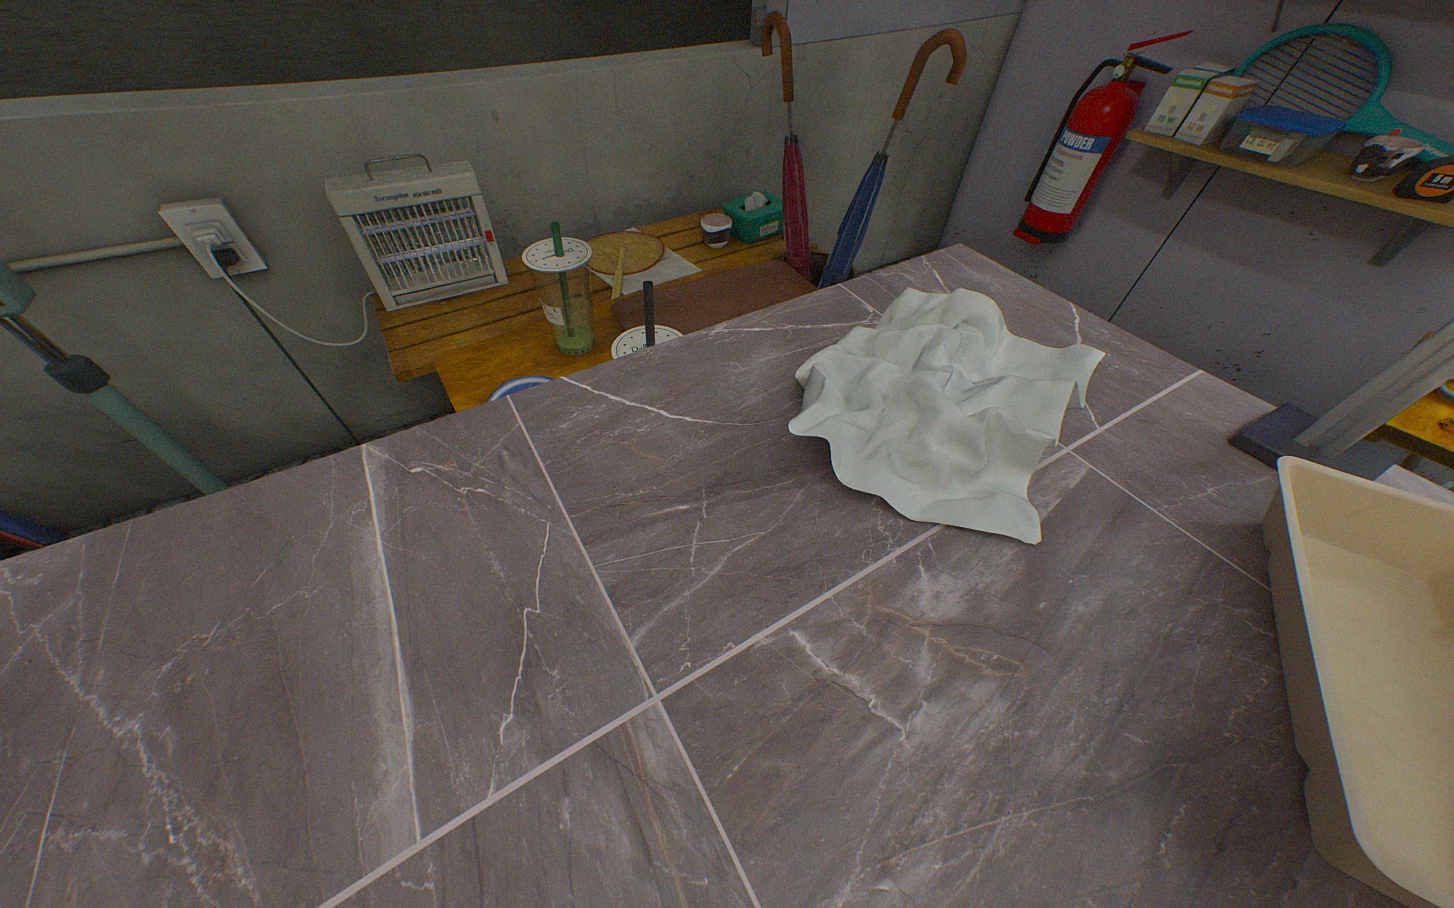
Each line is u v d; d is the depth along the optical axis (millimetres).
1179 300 1540
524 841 216
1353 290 1272
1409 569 310
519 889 206
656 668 262
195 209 928
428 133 1048
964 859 215
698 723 246
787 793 228
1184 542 319
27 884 209
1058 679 263
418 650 266
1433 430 879
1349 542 317
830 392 356
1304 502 318
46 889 208
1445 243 1151
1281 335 1395
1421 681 269
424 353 1008
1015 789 232
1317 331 1341
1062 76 1587
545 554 304
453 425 371
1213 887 214
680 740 241
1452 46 1065
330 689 253
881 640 274
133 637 270
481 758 235
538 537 311
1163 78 1407
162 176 912
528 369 828
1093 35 1496
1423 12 1078
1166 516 332
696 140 1341
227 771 232
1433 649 280
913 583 297
